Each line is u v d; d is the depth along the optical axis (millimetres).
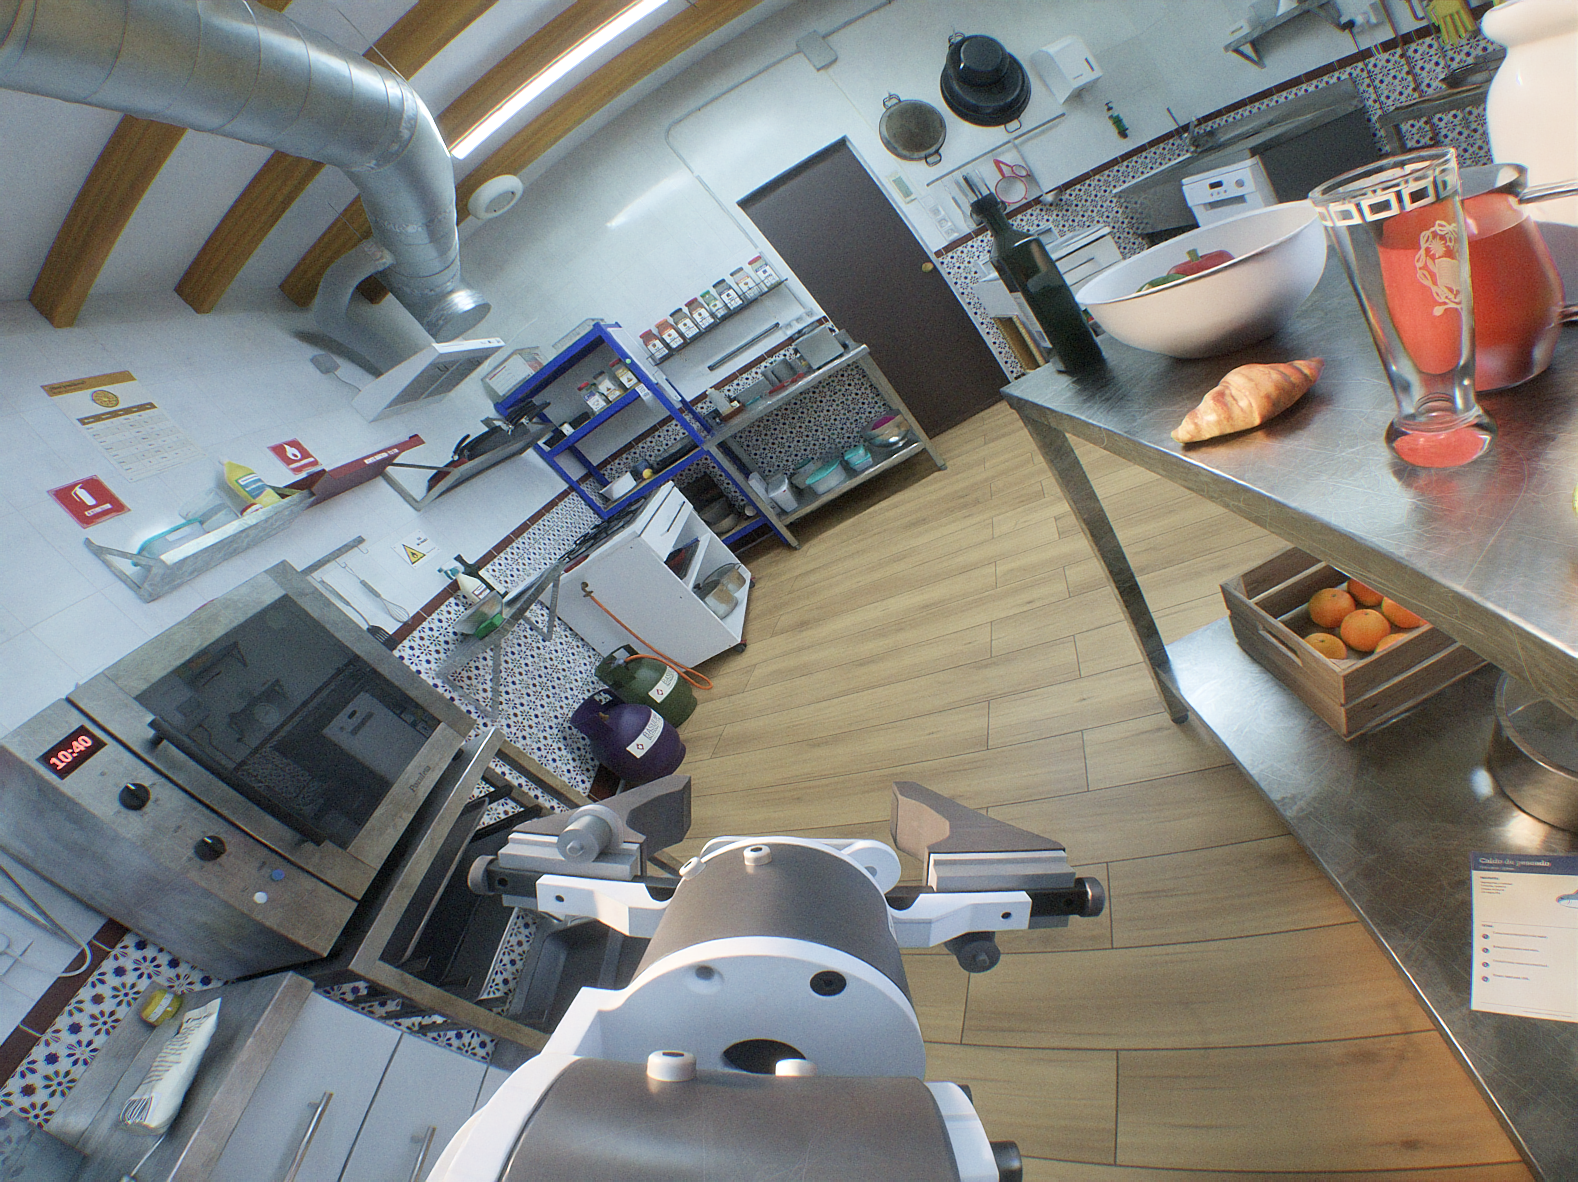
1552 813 422
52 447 1035
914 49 2325
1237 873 820
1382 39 1200
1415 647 597
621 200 2808
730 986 87
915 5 2187
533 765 1220
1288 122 1835
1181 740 1093
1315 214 396
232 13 575
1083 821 1089
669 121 2572
